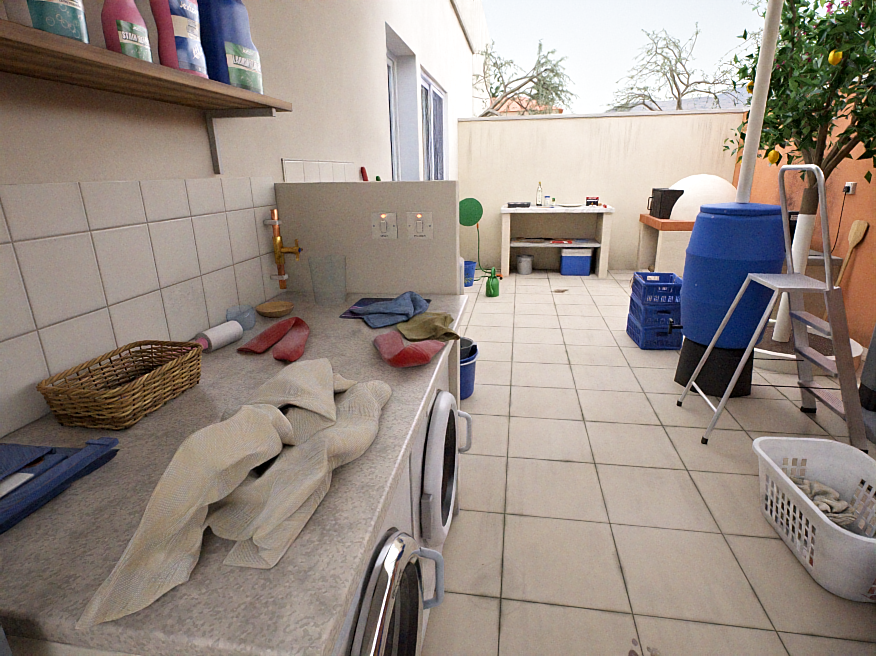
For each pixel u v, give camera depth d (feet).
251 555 1.713
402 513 3.419
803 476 6.261
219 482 1.809
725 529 5.922
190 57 3.236
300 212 5.341
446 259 5.243
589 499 6.499
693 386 9.528
